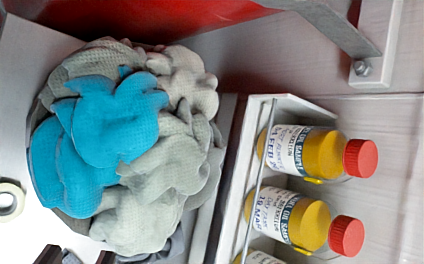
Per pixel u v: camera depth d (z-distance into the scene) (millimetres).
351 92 503
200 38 869
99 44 376
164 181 369
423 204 397
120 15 531
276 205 461
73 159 341
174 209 396
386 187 435
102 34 641
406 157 423
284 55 626
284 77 615
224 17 460
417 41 442
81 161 346
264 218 471
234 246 508
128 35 609
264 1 375
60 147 340
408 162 420
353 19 526
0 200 521
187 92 404
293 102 471
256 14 448
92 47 374
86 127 339
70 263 570
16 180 532
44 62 546
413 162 415
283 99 468
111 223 376
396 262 406
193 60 419
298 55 600
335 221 404
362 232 407
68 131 342
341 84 519
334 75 533
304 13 415
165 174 367
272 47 656
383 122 456
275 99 472
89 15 580
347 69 516
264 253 493
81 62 359
